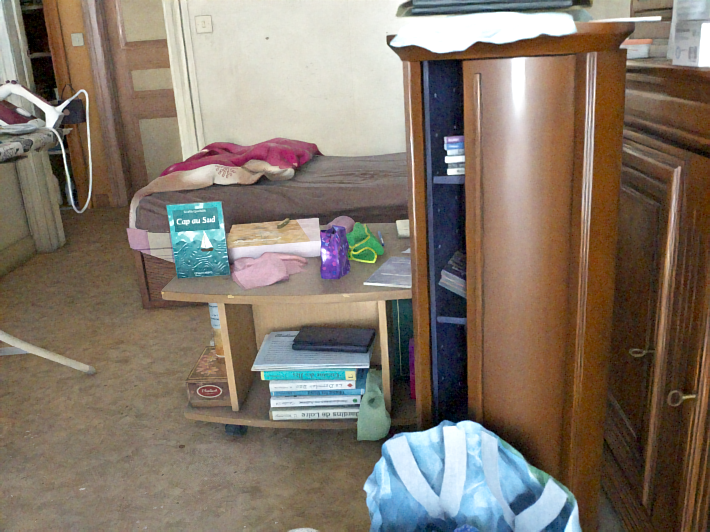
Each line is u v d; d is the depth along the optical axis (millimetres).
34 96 2071
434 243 1121
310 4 3177
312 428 1625
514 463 1030
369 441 1681
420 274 1110
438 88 1078
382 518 1077
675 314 1067
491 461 1027
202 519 1432
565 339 1066
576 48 902
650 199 1164
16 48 3301
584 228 988
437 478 1082
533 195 981
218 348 1801
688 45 919
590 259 1027
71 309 2719
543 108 942
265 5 3182
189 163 2903
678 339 1060
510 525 1053
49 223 3567
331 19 3197
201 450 1687
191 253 1656
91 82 4340
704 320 948
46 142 1883
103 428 1815
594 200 999
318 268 1683
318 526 1390
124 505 1491
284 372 1623
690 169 986
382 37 3218
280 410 1629
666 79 1016
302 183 2723
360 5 3174
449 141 1066
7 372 2185
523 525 1007
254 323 1874
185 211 1622
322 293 1510
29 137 1805
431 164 1076
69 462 1666
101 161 4505
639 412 1254
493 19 882
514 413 1098
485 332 1067
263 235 1848
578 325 1034
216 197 2559
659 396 1144
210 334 2389
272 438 1721
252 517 1429
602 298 1073
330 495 1485
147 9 4261
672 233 1056
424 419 1195
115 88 4397
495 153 971
